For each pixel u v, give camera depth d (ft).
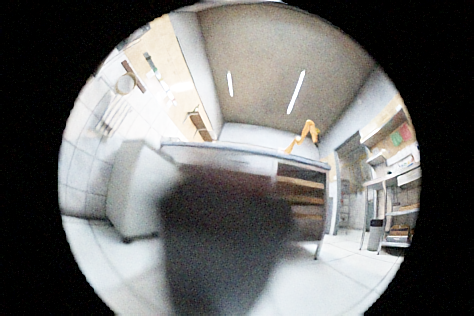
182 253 0.362
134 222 1.332
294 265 2.004
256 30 1.520
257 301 0.394
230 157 3.012
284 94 5.634
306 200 2.672
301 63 2.905
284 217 0.429
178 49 1.561
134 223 1.329
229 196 0.466
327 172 2.733
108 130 1.012
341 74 2.092
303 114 6.797
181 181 0.428
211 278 0.371
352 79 1.818
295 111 6.814
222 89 6.181
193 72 3.264
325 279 1.106
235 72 4.657
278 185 0.751
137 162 1.355
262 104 7.096
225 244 0.408
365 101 2.039
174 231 0.368
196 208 0.357
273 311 0.634
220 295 0.361
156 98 2.246
